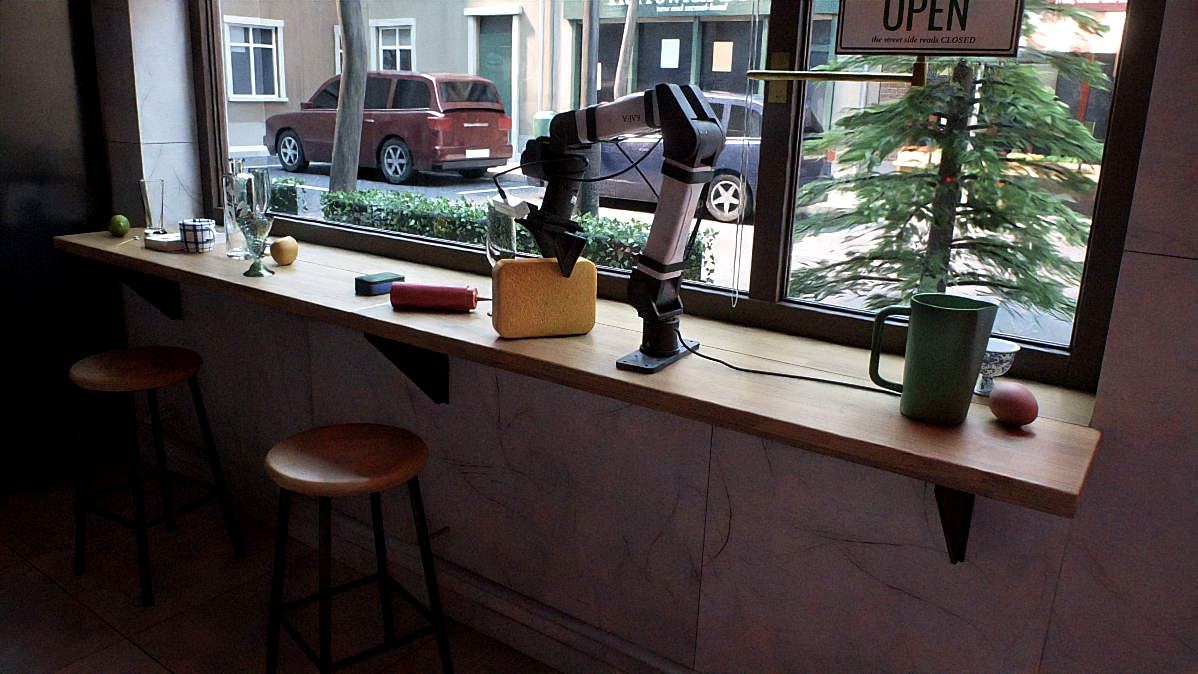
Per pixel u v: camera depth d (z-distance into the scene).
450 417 2.036
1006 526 1.342
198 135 2.753
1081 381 1.411
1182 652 1.227
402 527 2.226
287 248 2.157
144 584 2.148
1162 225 1.142
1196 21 1.074
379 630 2.107
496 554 2.039
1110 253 1.349
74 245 2.415
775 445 1.553
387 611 2.012
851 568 1.513
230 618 2.127
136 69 2.559
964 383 1.217
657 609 1.787
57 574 2.277
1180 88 1.099
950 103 3.556
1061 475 1.072
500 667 1.988
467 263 2.169
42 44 2.510
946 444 1.162
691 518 1.691
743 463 1.599
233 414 2.600
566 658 1.961
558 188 1.540
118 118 2.661
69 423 2.780
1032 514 1.316
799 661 1.612
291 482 1.576
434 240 2.254
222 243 2.457
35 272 2.614
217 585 2.266
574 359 1.483
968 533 1.375
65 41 2.560
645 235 4.485
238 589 2.253
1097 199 1.365
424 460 1.696
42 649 1.968
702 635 1.733
